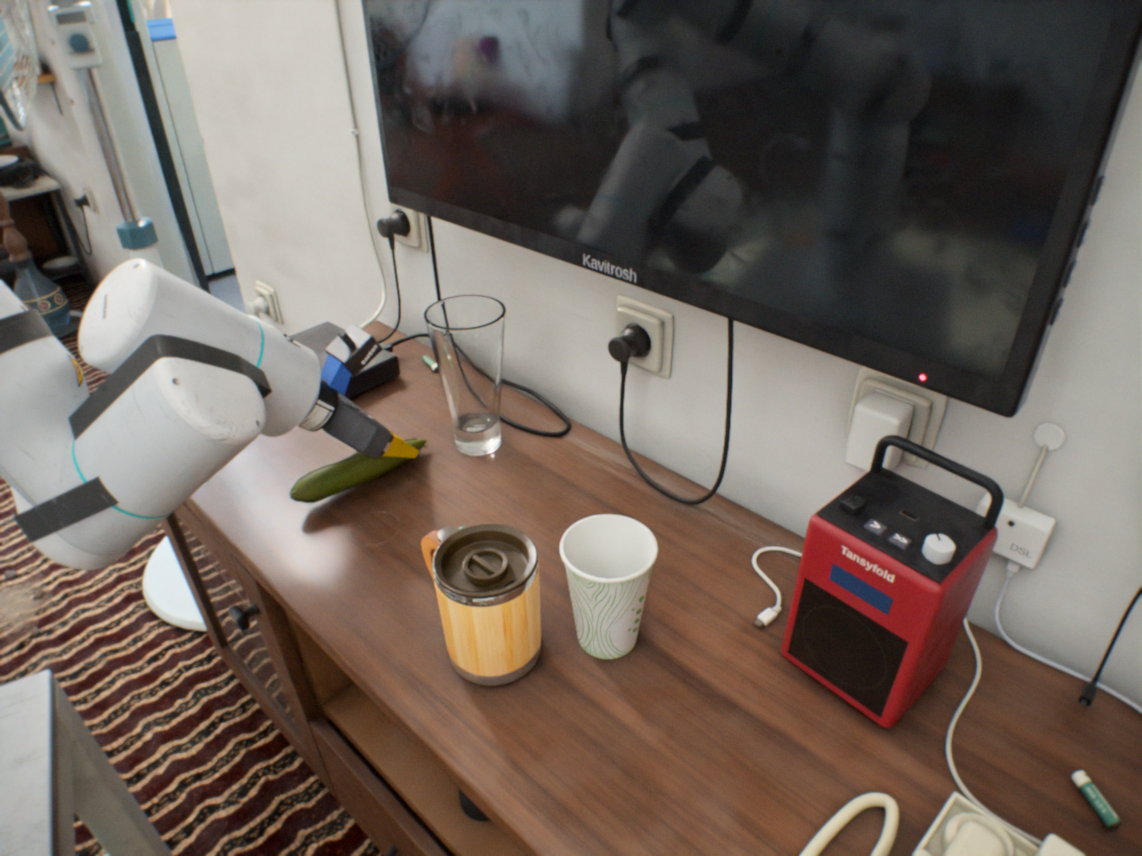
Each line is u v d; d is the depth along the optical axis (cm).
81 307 256.3
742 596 71.1
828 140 50.5
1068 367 55.6
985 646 65.5
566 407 101.6
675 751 57.6
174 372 55.0
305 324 150.5
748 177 56.0
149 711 119.9
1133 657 60.9
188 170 250.8
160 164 229.4
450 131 77.6
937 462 54.8
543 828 52.6
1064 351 55.3
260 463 89.7
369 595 71.7
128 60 211.4
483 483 86.1
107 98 206.5
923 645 52.5
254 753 113.9
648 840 51.8
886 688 56.1
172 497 59.2
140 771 110.9
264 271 154.2
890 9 44.2
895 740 57.9
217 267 271.3
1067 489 59.4
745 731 59.0
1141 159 46.9
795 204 54.2
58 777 59.7
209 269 269.4
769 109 52.5
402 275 116.8
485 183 77.2
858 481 58.7
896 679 55.0
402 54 77.8
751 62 51.9
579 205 69.3
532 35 64.6
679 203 61.4
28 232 265.8
